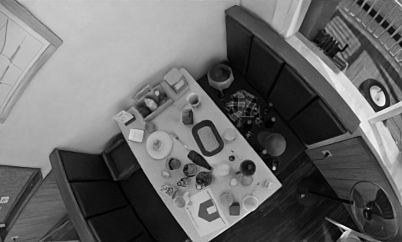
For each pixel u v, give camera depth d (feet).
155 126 3.825
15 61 1.240
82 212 2.682
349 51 6.305
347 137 3.156
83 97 2.733
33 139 2.352
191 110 3.636
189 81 3.991
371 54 6.135
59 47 1.692
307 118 3.362
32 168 2.729
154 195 4.393
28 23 1.072
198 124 3.585
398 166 2.171
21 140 2.104
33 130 2.235
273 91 3.957
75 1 1.381
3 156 1.877
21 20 0.983
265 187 3.160
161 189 3.235
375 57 6.071
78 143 3.570
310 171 5.420
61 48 1.728
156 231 4.146
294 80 2.947
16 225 3.368
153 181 3.538
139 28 2.452
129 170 4.161
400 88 5.516
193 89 3.928
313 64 2.871
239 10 3.210
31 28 1.158
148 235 4.014
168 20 2.692
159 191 3.243
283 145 4.058
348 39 6.468
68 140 3.218
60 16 1.382
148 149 3.668
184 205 3.264
